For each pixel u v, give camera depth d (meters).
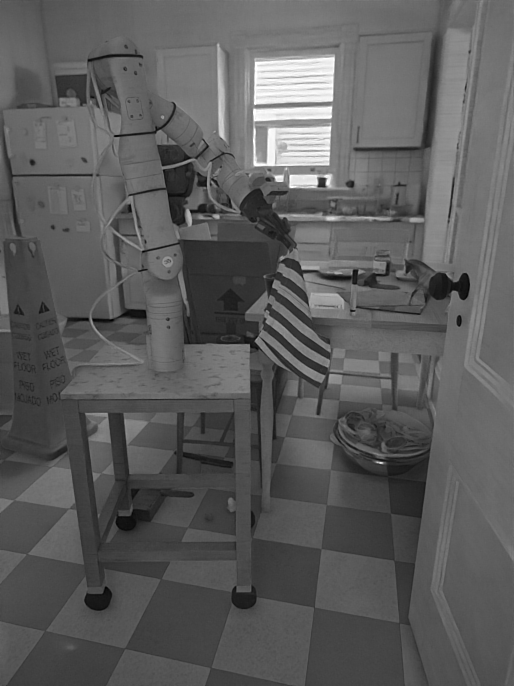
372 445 1.868
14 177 3.798
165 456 2.048
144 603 1.326
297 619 1.277
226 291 2.305
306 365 1.210
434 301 1.581
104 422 2.343
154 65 4.032
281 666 1.152
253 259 2.161
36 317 1.944
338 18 3.635
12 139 3.702
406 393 2.674
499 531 0.767
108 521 1.344
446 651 0.990
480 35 2.018
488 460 0.810
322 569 1.444
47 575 1.421
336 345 1.451
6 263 1.904
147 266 1.127
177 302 1.181
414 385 2.782
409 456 1.806
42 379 1.994
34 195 3.807
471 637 0.896
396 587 1.379
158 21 3.920
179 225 3.413
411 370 3.009
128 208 3.895
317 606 1.316
